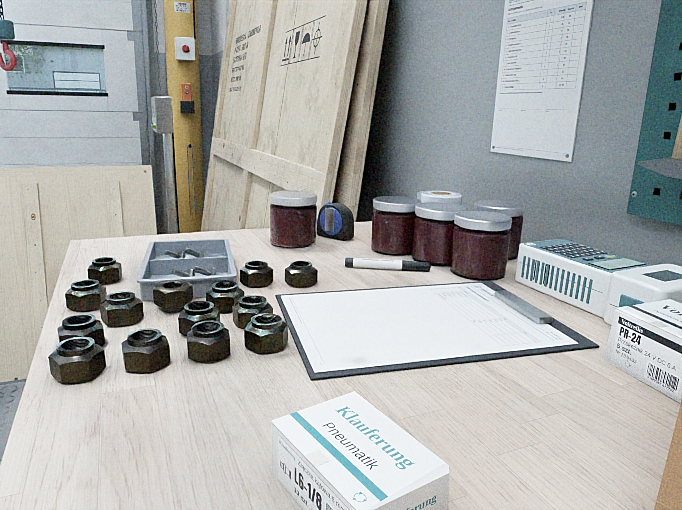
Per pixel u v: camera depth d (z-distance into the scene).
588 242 0.842
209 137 3.961
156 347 0.478
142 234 2.280
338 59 1.327
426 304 0.662
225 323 0.595
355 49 1.288
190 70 3.413
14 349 2.072
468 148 1.113
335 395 0.451
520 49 0.942
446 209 0.830
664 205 0.691
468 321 0.611
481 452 0.379
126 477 0.342
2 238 2.069
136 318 0.585
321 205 1.361
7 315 2.067
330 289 0.718
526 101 0.939
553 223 0.909
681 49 0.672
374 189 1.542
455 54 1.127
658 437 0.401
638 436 0.402
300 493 0.318
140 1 3.534
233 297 0.617
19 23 3.220
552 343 0.557
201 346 0.494
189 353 0.499
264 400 0.440
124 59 3.510
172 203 2.160
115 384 0.457
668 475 0.283
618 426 0.415
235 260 0.841
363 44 1.316
